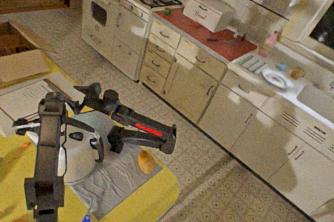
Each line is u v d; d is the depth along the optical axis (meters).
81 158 0.967
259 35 2.345
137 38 2.475
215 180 2.221
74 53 3.000
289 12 2.107
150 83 2.708
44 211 0.622
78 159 0.959
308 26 2.092
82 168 0.996
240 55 2.113
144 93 2.828
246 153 2.249
